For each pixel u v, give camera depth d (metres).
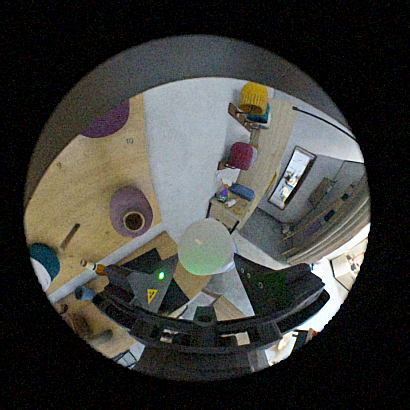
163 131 0.238
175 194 0.468
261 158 0.835
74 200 0.114
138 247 0.441
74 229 0.113
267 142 0.690
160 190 0.380
